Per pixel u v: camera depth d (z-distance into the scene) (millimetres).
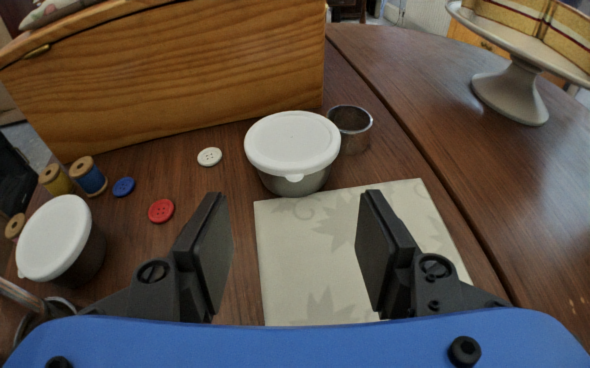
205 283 76
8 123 1833
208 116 272
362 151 251
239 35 213
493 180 226
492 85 306
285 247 190
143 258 189
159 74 221
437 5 1804
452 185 224
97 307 57
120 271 182
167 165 250
